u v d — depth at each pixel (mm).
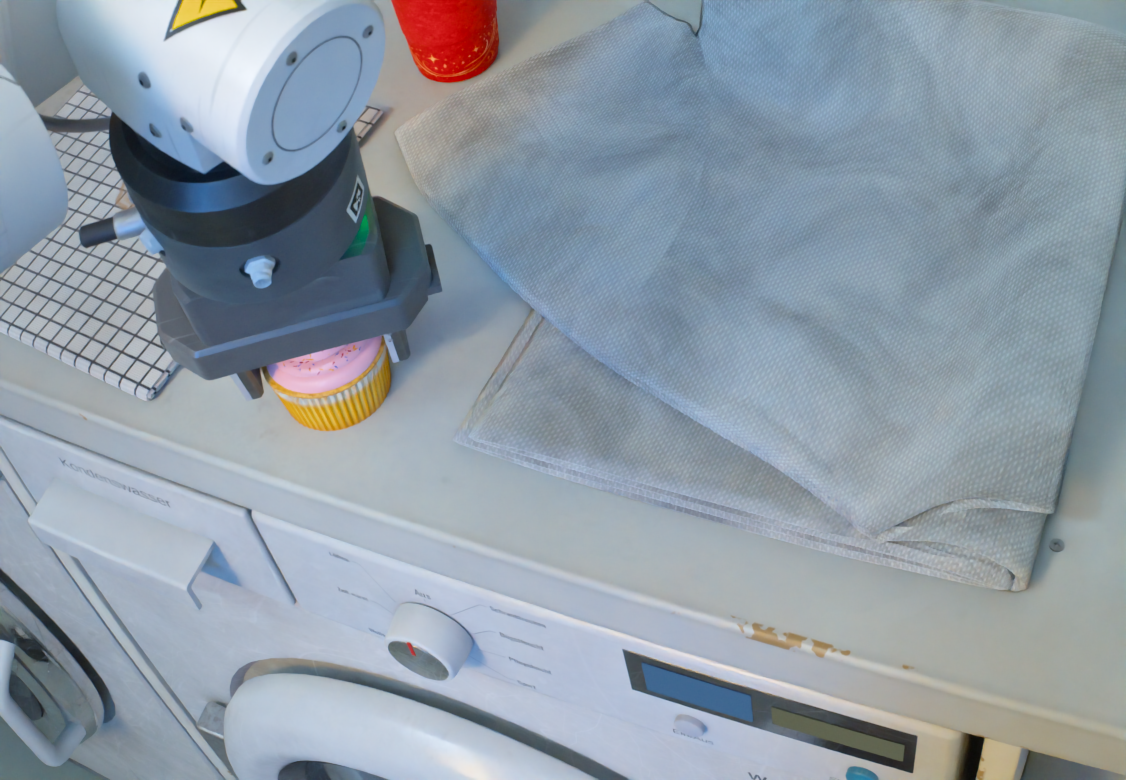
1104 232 675
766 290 703
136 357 702
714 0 809
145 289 733
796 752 728
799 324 689
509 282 729
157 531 792
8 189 365
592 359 692
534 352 698
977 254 706
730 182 749
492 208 756
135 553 783
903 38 777
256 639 899
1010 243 695
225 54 400
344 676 914
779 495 638
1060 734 592
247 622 881
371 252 564
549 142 785
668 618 626
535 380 686
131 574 787
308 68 416
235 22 400
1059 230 680
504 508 652
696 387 671
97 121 498
